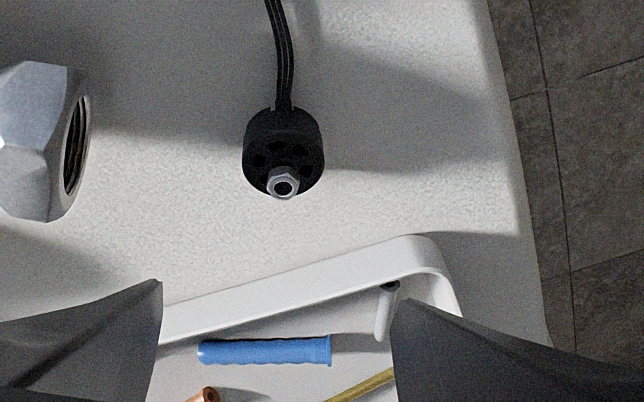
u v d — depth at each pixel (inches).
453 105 6.90
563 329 48.80
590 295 46.29
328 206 7.89
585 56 35.24
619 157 38.86
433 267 7.18
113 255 8.80
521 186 7.50
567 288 46.08
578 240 43.24
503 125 7.00
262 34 6.70
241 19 6.63
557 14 34.06
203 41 6.82
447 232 7.93
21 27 6.96
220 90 7.14
